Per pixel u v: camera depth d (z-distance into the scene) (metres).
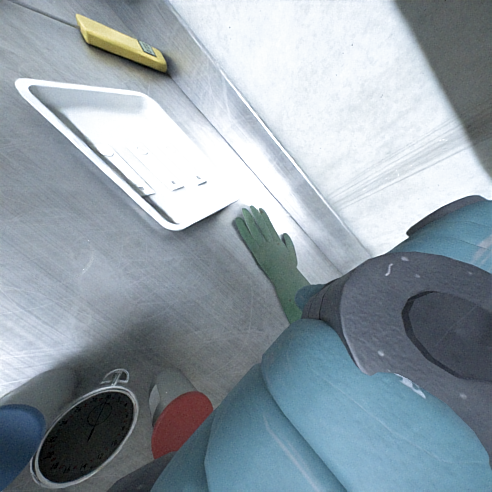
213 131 0.320
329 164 0.278
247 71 0.254
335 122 0.241
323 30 0.194
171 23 0.252
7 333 0.113
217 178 0.255
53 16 0.207
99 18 0.259
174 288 0.182
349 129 0.238
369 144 0.237
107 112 0.206
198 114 0.313
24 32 0.189
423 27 0.163
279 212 0.349
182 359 0.163
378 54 0.186
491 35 0.150
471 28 0.152
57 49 0.204
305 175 0.300
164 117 0.233
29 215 0.139
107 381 0.126
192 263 0.204
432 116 0.194
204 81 0.281
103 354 0.135
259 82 0.255
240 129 0.302
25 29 0.191
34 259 0.132
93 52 0.231
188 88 0.302
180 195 0.224
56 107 0.174
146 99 0.226
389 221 0.288
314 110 0.244
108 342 0.139
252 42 0.230
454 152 0.203
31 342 0.117
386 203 0.273
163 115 0.231
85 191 0.168
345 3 0.176
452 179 0.219
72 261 0.144
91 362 0.130
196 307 0.188
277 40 0.217
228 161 0.314
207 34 0.249
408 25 0.166
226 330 0.198
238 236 0.261
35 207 0.143
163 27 0.261
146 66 0.280
